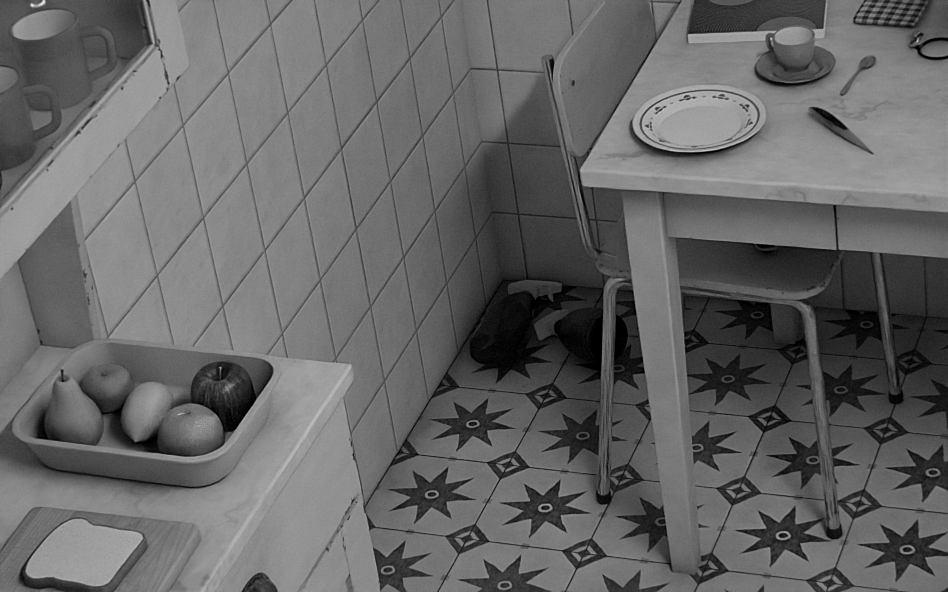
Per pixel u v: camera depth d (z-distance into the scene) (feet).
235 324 12.027
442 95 14.251
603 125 12.562
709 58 12.194
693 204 11.596
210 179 11.656
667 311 11.921
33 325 10.144
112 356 9.843
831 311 14.662
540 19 14.275
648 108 11.746
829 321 14.579
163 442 9.226
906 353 14.207
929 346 14.233
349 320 13.292
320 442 9.680
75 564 8.786
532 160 14.844
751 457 13.596
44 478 9.424
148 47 8.928
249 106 11.971
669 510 12.640
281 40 12.236
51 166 8.334
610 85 12.623
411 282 14.052
